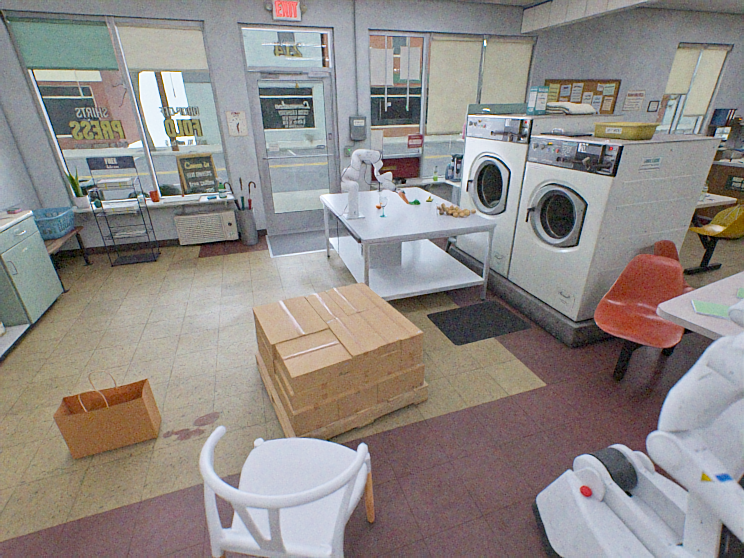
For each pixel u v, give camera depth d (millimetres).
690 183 2644
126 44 4171
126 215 4792
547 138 2846
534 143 2958
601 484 1370
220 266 4438
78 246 4760
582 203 2632
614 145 2352
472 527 1677
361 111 5210
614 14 5856
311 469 1452
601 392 2441
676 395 888
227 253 4826
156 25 4155
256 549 1202
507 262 3520
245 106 4732
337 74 4926
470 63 5485
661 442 911
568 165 2702
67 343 3028
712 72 7013
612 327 2305
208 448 1209
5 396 2483
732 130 7725
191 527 1694
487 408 2324
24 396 2479
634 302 2508
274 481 1413
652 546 1235
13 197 3965
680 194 2656
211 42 4364
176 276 4192
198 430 2195
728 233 3748
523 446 2066
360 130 5223
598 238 2569
